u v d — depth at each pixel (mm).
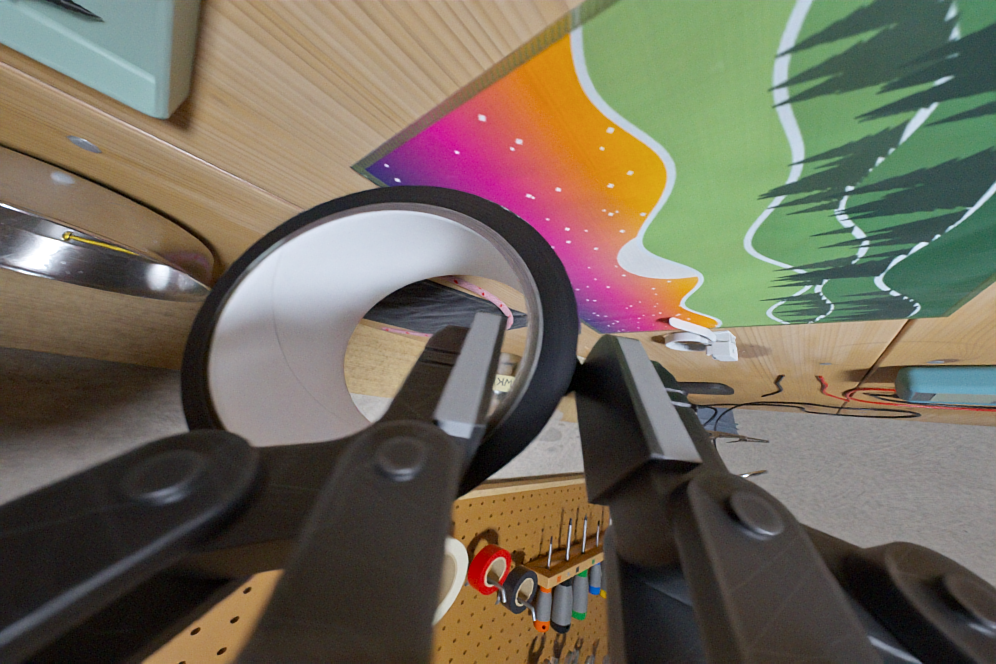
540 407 59
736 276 159
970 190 94
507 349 413
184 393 84
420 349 429
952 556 747
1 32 74
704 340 246
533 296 65
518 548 523
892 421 889
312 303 112
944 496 788
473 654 434
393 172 117
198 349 87
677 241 137
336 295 118
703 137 88
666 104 81
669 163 98
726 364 344
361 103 93
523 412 59
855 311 180
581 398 73
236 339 92
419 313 297
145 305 248
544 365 61
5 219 183
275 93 93
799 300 175
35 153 135
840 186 98
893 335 211
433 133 98
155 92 83
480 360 53
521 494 543
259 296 96
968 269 130
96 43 83
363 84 87
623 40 69
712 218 120
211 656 252
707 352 244
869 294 160
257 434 81
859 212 108
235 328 92
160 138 117
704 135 88
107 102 104
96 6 74
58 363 230
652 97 79
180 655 240
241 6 73
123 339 238
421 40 75
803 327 216
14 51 90
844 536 855
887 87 71
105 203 136
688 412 55
